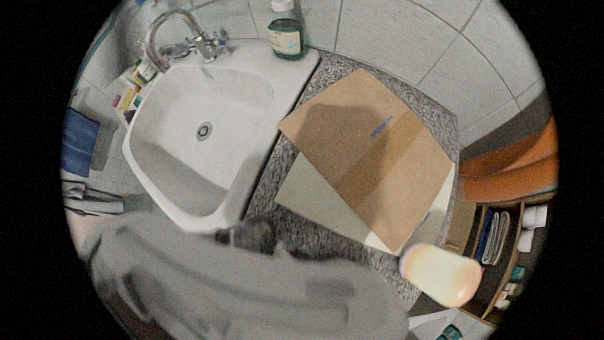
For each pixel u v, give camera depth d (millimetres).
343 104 234
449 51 133
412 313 381
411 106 243
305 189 209
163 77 295
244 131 376
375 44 212
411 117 232
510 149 119
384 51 217
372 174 209
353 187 205
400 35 167
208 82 344
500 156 151
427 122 236
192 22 154
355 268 77
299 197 206
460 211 455
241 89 335
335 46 257
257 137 228
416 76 230
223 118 388
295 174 213
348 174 209
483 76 114
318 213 202
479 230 441
